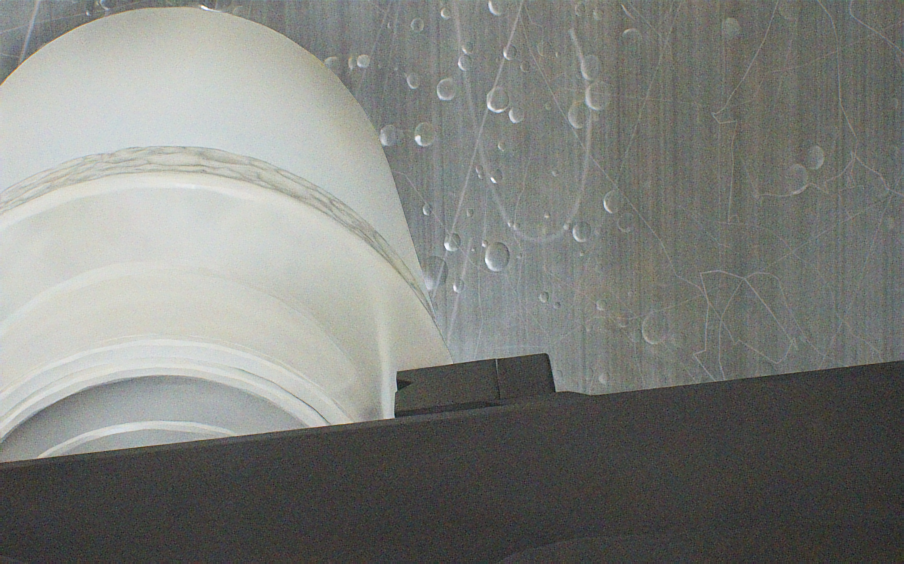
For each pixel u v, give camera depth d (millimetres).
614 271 443
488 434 152
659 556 96
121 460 156
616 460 144
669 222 446
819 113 457
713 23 444
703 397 154
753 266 456
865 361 469
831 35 455
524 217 434
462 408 194
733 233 453
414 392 200
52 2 392
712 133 447
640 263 445
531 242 435
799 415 148
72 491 150
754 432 146
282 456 152
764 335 459
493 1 425
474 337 433
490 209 431
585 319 442
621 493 137
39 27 392
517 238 434
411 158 423
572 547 98
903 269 470
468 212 429
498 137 429
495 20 426
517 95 430
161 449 158
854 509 130
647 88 440
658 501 135
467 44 424
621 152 440
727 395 154
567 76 433
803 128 456
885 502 131
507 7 426
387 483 144
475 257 431
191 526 141
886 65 461
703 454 143
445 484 143
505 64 428
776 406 151
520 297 436
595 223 440
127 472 153
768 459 140
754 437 145
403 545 133
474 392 197
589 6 433
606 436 149
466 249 430
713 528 130
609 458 144
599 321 443
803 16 452
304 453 153
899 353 473
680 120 444
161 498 147
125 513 145
